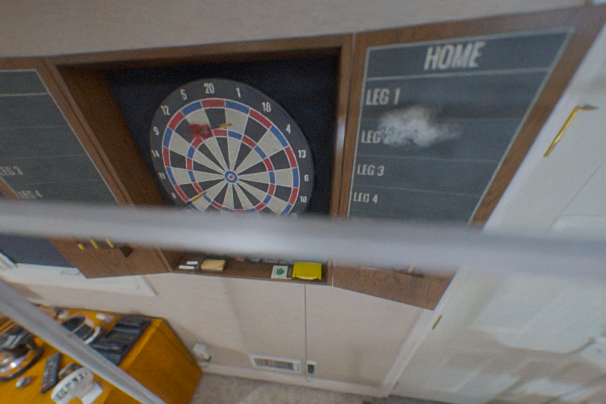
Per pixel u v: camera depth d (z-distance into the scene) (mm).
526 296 673
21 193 484
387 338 919
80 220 135
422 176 357
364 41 286
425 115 309
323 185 524
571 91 360
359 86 316
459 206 365
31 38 428
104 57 341
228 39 387
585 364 845
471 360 946
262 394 1331
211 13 369
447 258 108
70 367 860
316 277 592
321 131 451
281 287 805
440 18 336
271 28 370
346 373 1196
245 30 376
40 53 442
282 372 1316
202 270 655
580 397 975
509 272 103
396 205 402
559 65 242
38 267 1003
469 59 263
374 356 1032
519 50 245
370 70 301
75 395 753
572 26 224
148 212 141
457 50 262
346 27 357
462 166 330
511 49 247
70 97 386
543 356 851
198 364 1407
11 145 426
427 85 289
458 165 331
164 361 1078
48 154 441
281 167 477
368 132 347
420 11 334
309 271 608
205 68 411
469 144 311
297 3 348
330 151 473
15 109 391
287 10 354
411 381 1153
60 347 326
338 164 394
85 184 483
